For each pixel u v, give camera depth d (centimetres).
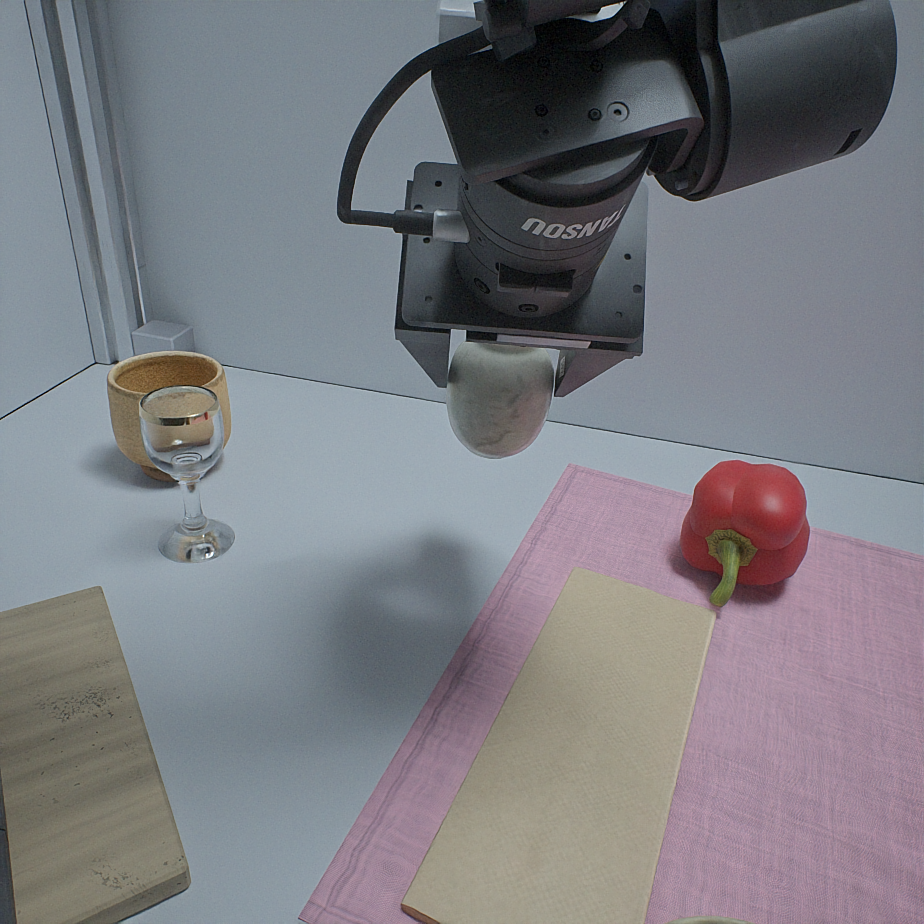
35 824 31.6
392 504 55.2
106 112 62.4
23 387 63.5
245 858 32.4
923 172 52.7
